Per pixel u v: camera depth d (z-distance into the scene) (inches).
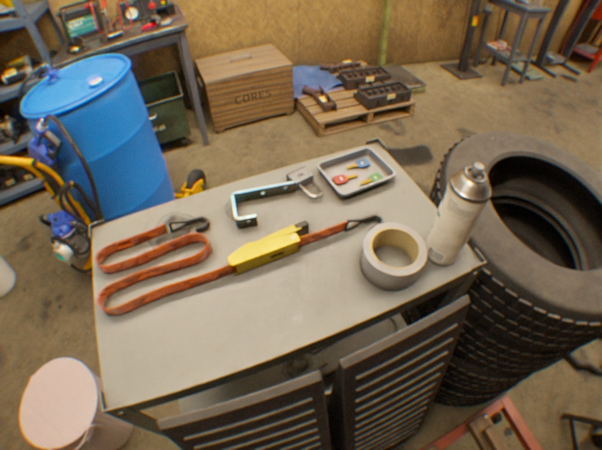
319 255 23.24
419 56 122.71
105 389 17.19
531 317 24.43
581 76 132.98
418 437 45.04
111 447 41.89
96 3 64.58
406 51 118.95
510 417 40.50
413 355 22.47
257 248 22.14
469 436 44.19
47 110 41.21
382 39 108.05
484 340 31.14
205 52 92.99
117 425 41.35
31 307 59.19
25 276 64.11
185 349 19.06
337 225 23.51
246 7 87.40
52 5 64.95
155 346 19.12
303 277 22.17
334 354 35.15
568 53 133.93
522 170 41.80
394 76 109.88
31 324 56.71
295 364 34.54
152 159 58.60
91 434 34.99
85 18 64.75
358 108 92.62
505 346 30.04
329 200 26.48
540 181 41.21
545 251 44.91
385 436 30.98
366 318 20.22
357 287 21.60
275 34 97.17
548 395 46.57
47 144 42.02
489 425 38.87
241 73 84.05
